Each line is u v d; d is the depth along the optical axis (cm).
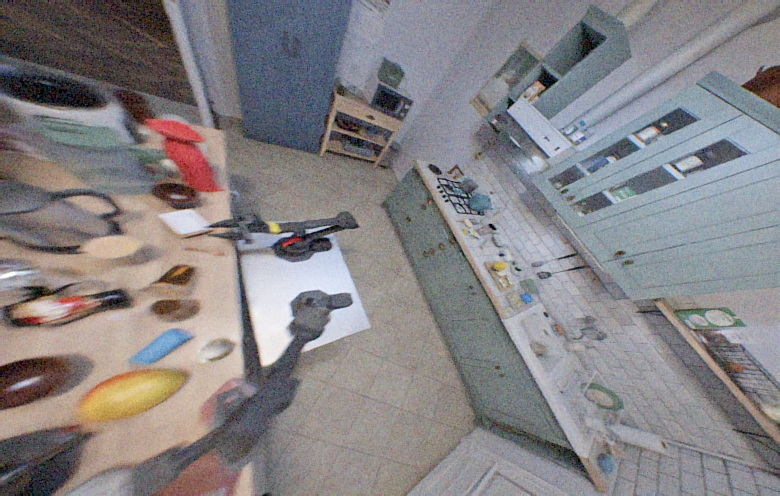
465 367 173.8
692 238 88.9
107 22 199.2
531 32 154.3
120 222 63.0
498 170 186.0
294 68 159.9
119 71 178.9
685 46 92.8
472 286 157.8
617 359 135.7
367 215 240.8
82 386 45.4
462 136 213.9
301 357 137.6
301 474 110.6
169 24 241.2
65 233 49.0
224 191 84.3
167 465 26.4
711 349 105.8
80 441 41.2
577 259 145.7
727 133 79.7
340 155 274.9
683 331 100.1
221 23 151.5
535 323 160.3
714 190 83.4
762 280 77.4
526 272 176.3
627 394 133.7
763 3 78.7
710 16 96.2
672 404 118.5
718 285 85.1
